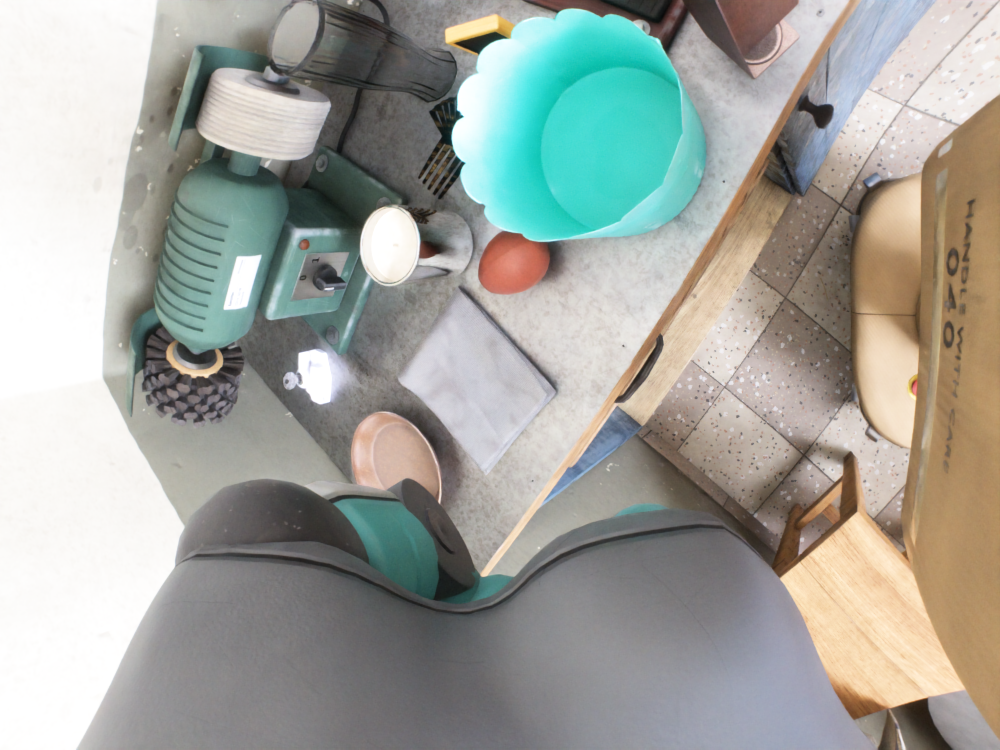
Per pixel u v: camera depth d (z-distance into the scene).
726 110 0.420
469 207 0.584
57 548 0.468
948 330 0.304
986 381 0.236
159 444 0.658
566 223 0.498
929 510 0.324
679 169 0.369
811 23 0.360
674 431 1.322
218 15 0.503
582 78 0.484
